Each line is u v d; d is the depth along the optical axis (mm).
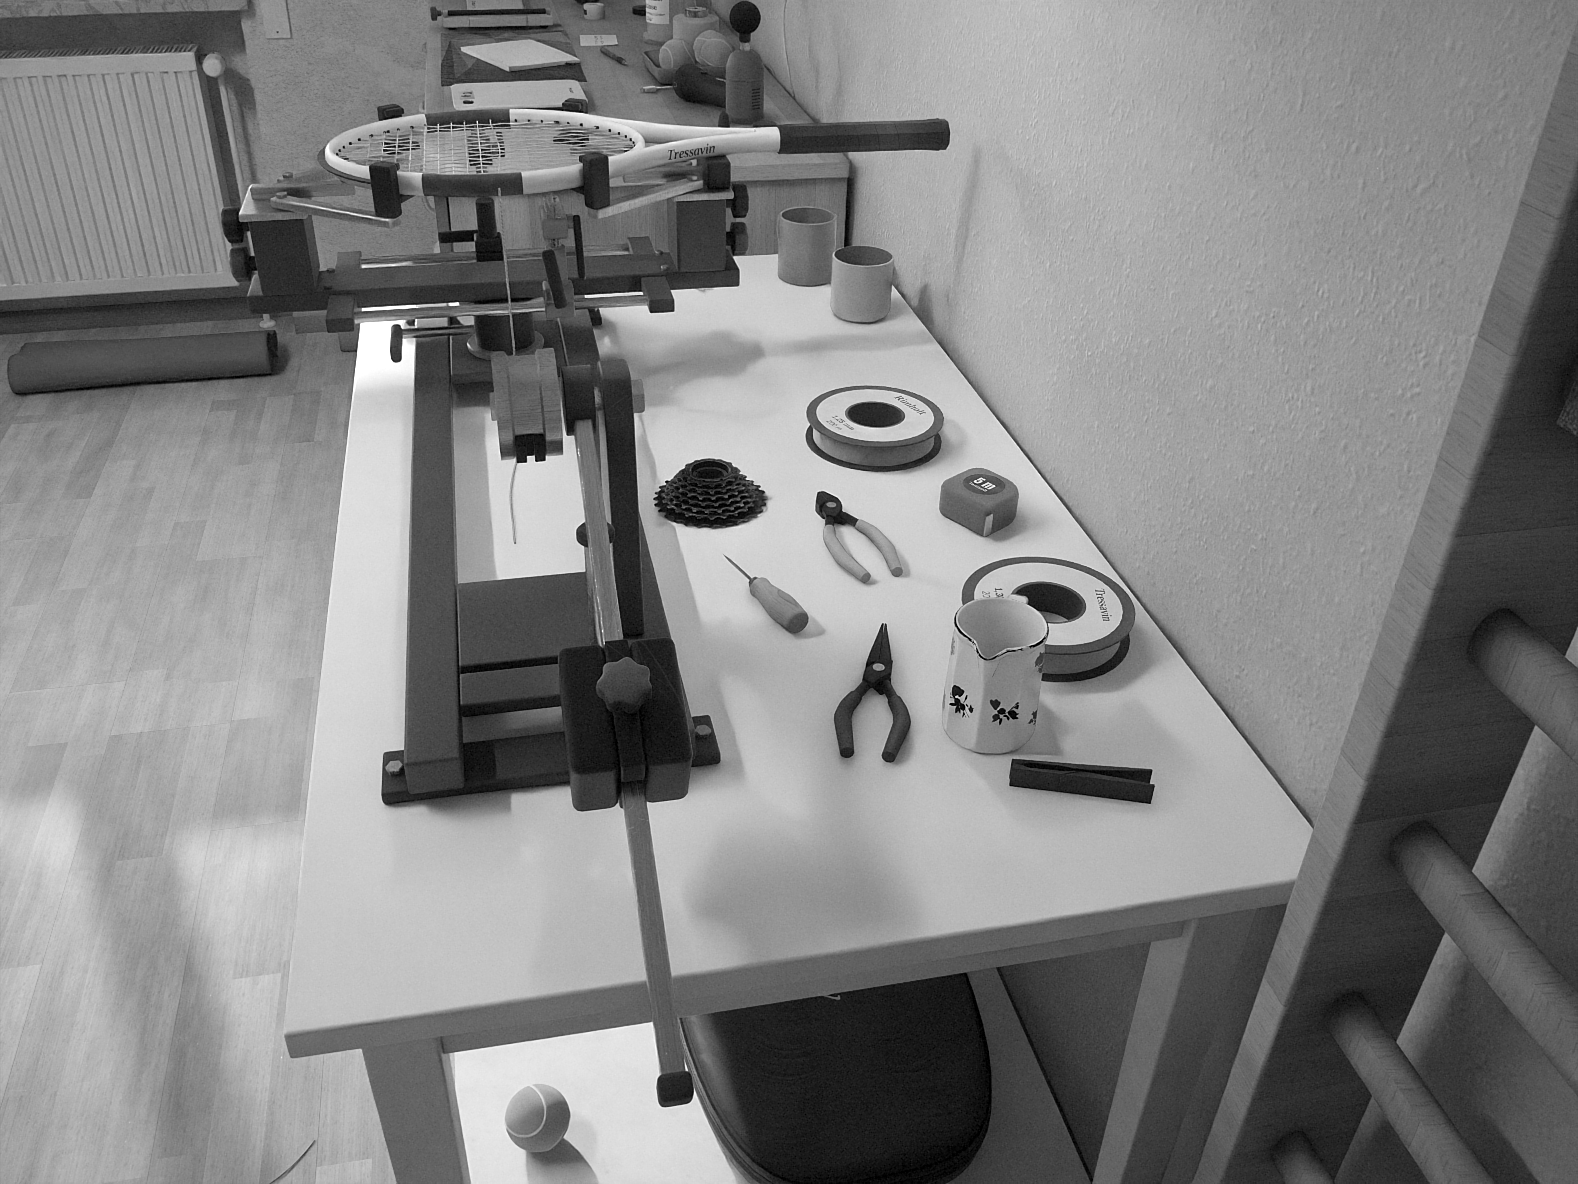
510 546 1273
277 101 3259
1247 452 1047
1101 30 1214
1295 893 801
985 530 1296
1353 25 865
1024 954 989
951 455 1451
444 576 1151
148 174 3299
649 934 794
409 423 1481
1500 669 655
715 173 1459
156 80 3187
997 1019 1516
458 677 1040
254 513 2790
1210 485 1108
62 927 1844
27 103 3159
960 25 1560
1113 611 1154
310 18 3173
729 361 1642
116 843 1983
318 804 972
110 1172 1539
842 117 2101
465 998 831
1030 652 991
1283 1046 847
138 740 2179
